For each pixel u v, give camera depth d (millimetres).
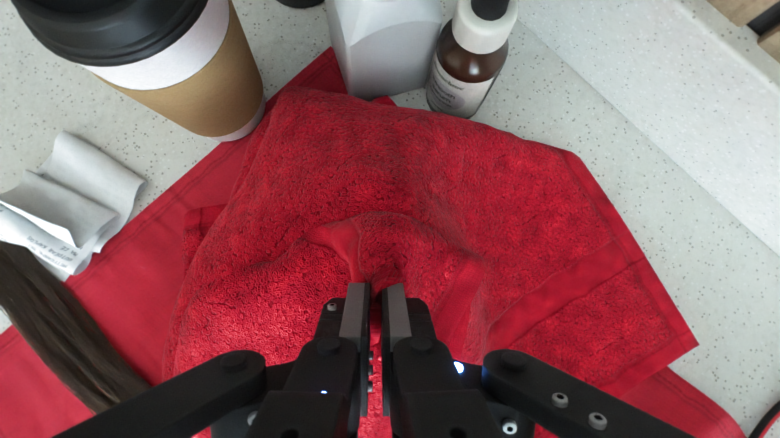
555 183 217
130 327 208
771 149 180
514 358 79
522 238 213
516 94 232
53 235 197
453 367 78
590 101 232
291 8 236
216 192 218
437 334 138
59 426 200
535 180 215
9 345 205
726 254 222
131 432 60
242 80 177
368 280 128
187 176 219
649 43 186
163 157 221
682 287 219
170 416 63
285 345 141
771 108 167
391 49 181
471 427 55
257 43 232
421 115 187
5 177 218
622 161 228
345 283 143
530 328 208
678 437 61
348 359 80
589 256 214
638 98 214
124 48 123
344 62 195
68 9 118
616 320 211
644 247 221
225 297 140
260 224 162
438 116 192
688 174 226
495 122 229
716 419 199
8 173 218
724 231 224
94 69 134
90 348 201
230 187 219
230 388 71
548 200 217
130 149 222
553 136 229
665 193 226
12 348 205
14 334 206
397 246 128
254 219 164
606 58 210
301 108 184
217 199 218
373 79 202
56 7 119
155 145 222
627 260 216
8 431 199
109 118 224
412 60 196
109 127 223
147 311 209
